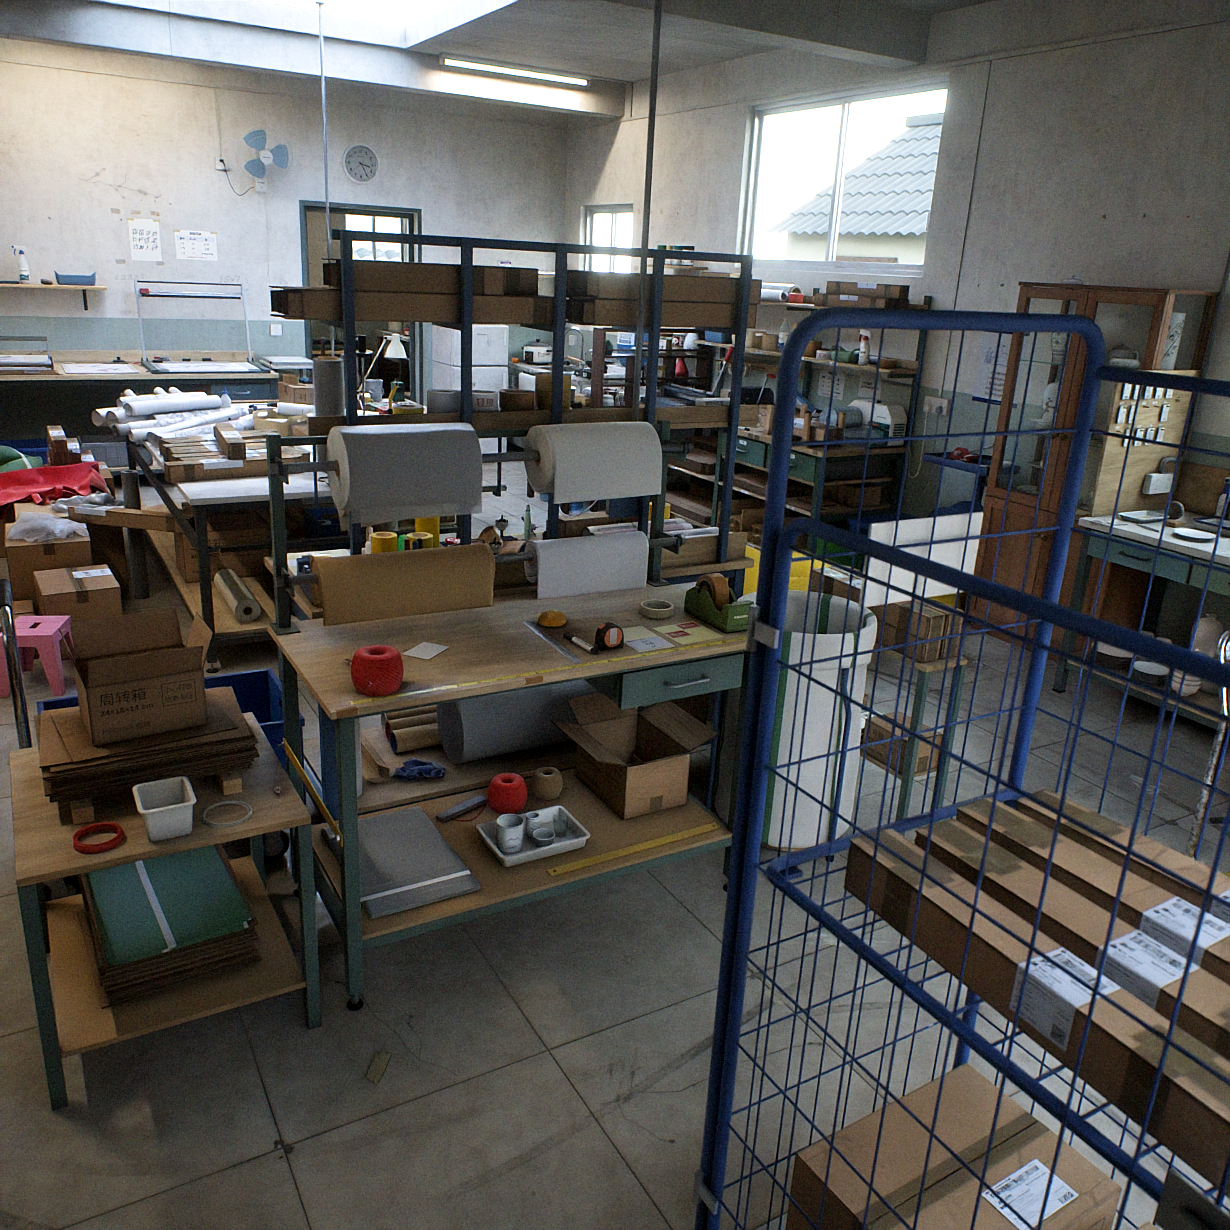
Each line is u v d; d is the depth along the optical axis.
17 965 2.571
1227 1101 0.960
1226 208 4.396
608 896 2.980
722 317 3.211
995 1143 1.644
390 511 2.906
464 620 2.785
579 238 9.187
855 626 3.283
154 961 2.283
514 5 5.887
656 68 2.792
